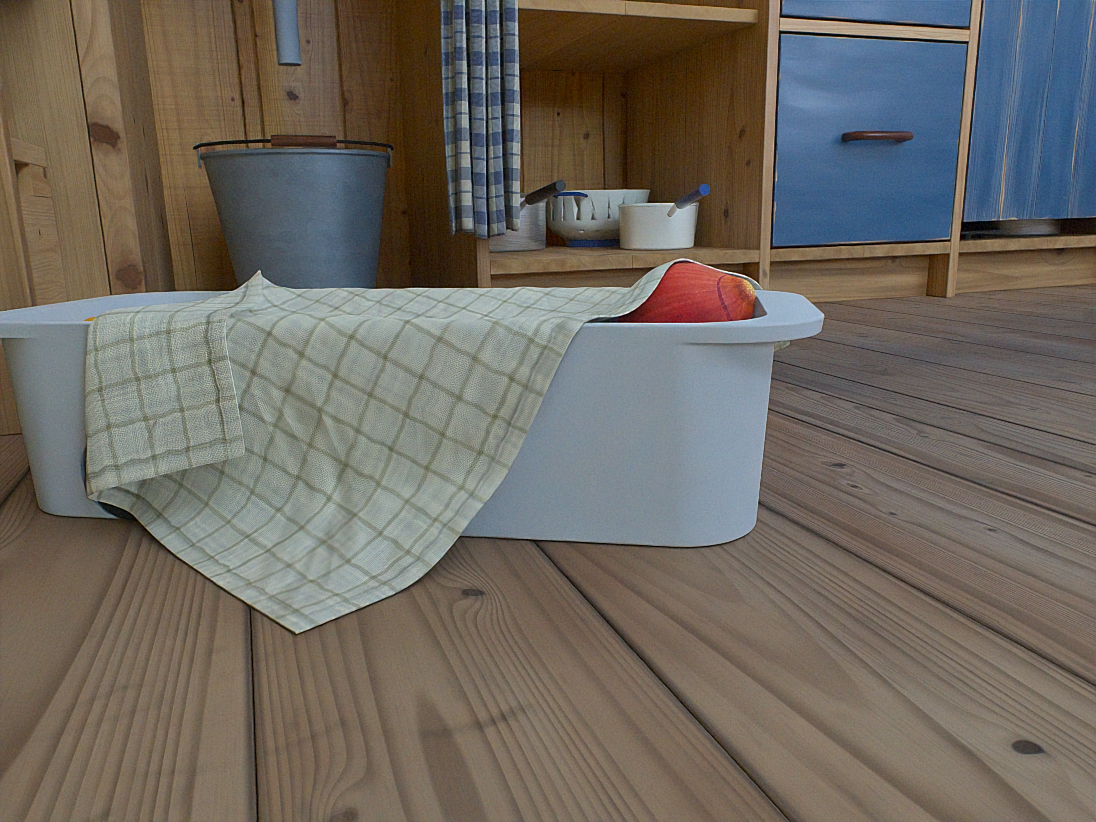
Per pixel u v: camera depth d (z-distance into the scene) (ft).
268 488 1.461
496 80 3.725
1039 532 1.431
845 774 0.833
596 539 1.412
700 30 4.474
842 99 4.483
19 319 1.651
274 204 4.037
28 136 3.278
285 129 5.176
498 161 3.795
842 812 0.781
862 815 0.776
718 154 4.798
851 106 4.510
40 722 0.948
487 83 3.779
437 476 1.386
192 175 5.053
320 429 1.408
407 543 1.331
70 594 1.272
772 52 4.290
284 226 4.077
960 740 0.882
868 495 1.631
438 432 1.365
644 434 1.344
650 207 4.660
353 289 1.959
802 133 4.442
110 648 1.109
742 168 4.587
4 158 2.100
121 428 1.424
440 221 4.619
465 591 1.253
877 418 2.217
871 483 1.700
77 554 1.424
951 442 1.980
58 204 3.358
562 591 1.246
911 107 4.642
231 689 1.006
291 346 1.390
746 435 1.370
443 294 1.896
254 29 5.036
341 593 1.241
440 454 1.376
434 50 4.371
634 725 0.918
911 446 1.954
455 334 1.336
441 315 1.814
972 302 4.754
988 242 5.035
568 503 1.403
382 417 1.378
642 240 4.722
